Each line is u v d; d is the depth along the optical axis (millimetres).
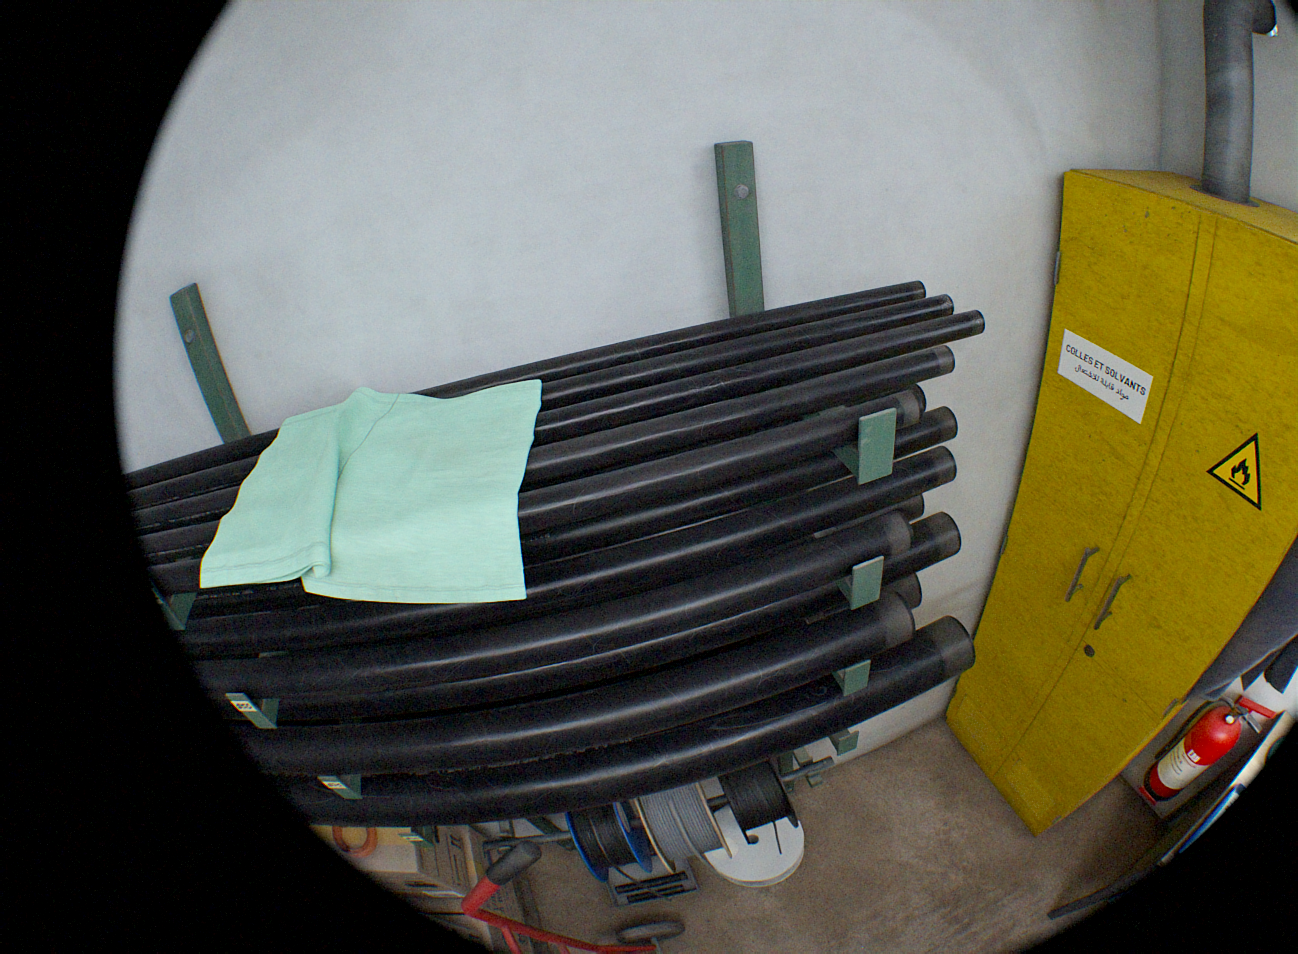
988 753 1386
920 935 938
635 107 606
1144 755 1181
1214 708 878
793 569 552
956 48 713
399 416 529
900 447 745
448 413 532
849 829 1336
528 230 619
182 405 483
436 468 444
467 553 389
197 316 444
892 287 767
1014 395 1057
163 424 472
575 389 582
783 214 731
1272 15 560
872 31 662
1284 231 517
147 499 386
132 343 411
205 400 477
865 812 1387
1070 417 965
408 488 420
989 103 771
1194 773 841
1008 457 1134
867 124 718
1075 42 779
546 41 534
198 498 388
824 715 739
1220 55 596
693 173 666
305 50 413
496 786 599
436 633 668
